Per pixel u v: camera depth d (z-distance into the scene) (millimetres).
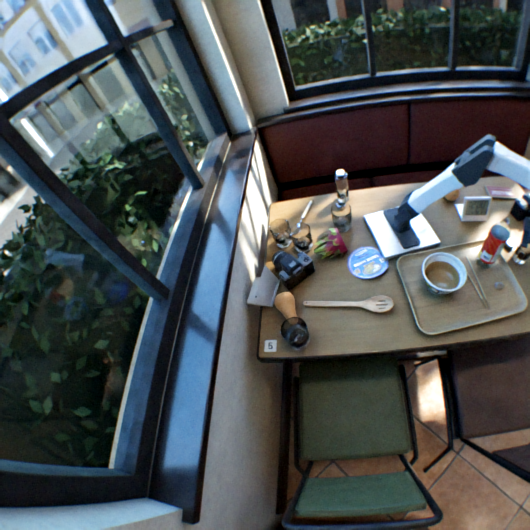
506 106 1008
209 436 595
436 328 706
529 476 359
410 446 780
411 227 896
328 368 991
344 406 896
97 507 332
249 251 1052
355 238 979
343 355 759
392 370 909
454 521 814
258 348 852
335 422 871
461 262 714
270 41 1028
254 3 867
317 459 821
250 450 822
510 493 780
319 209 1117
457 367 833
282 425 1209
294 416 968
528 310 628
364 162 1459
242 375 846
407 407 864
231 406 737
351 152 1420
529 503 714
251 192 1159
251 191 1160
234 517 630
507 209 834
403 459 717
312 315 860
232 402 747
